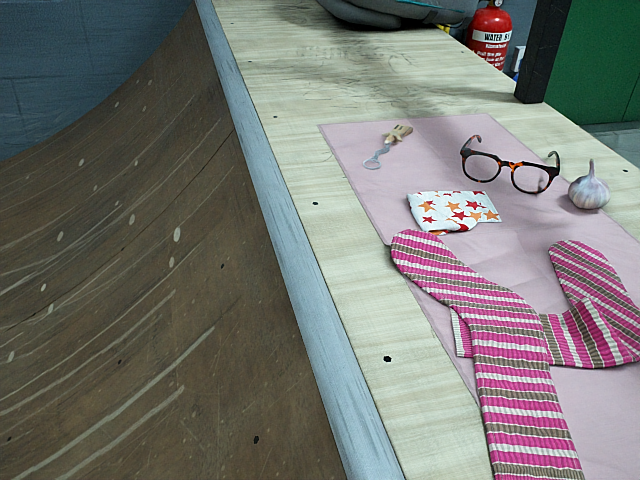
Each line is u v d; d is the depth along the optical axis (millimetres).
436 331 597
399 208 786
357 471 467
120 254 1087
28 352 1047
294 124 993
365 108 1062
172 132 1258
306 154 905
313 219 758
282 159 888
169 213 1044
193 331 780
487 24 1848
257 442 584
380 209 782
